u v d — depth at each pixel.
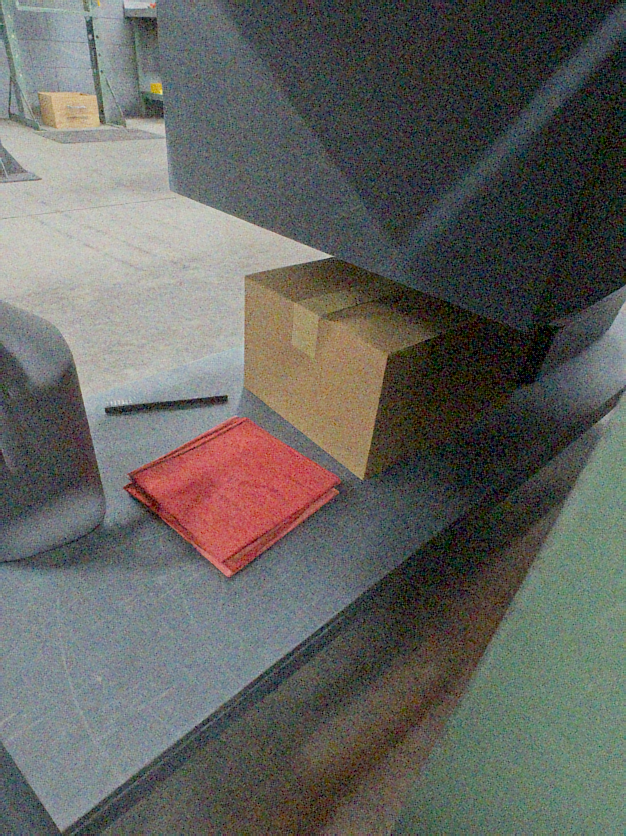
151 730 0.414
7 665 0.449
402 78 0.424
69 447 0.497
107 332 1.438
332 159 0.508
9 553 0.525
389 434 0.651
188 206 2.593
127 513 0.602
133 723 0.417
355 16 0.436
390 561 0.568
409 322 0.631
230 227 2.337
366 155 0.476
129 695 0.435
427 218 0.452
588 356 1.004
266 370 0.769
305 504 0.597
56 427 0.476
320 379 0.671
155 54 5.314
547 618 0.163
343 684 0.673
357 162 0.487
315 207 0.547
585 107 0.338
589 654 0.156
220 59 0.576
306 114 0.512
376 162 0.471
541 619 0.165
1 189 2.650
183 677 0.450
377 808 0.564
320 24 0.464
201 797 0.562
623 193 0.409
